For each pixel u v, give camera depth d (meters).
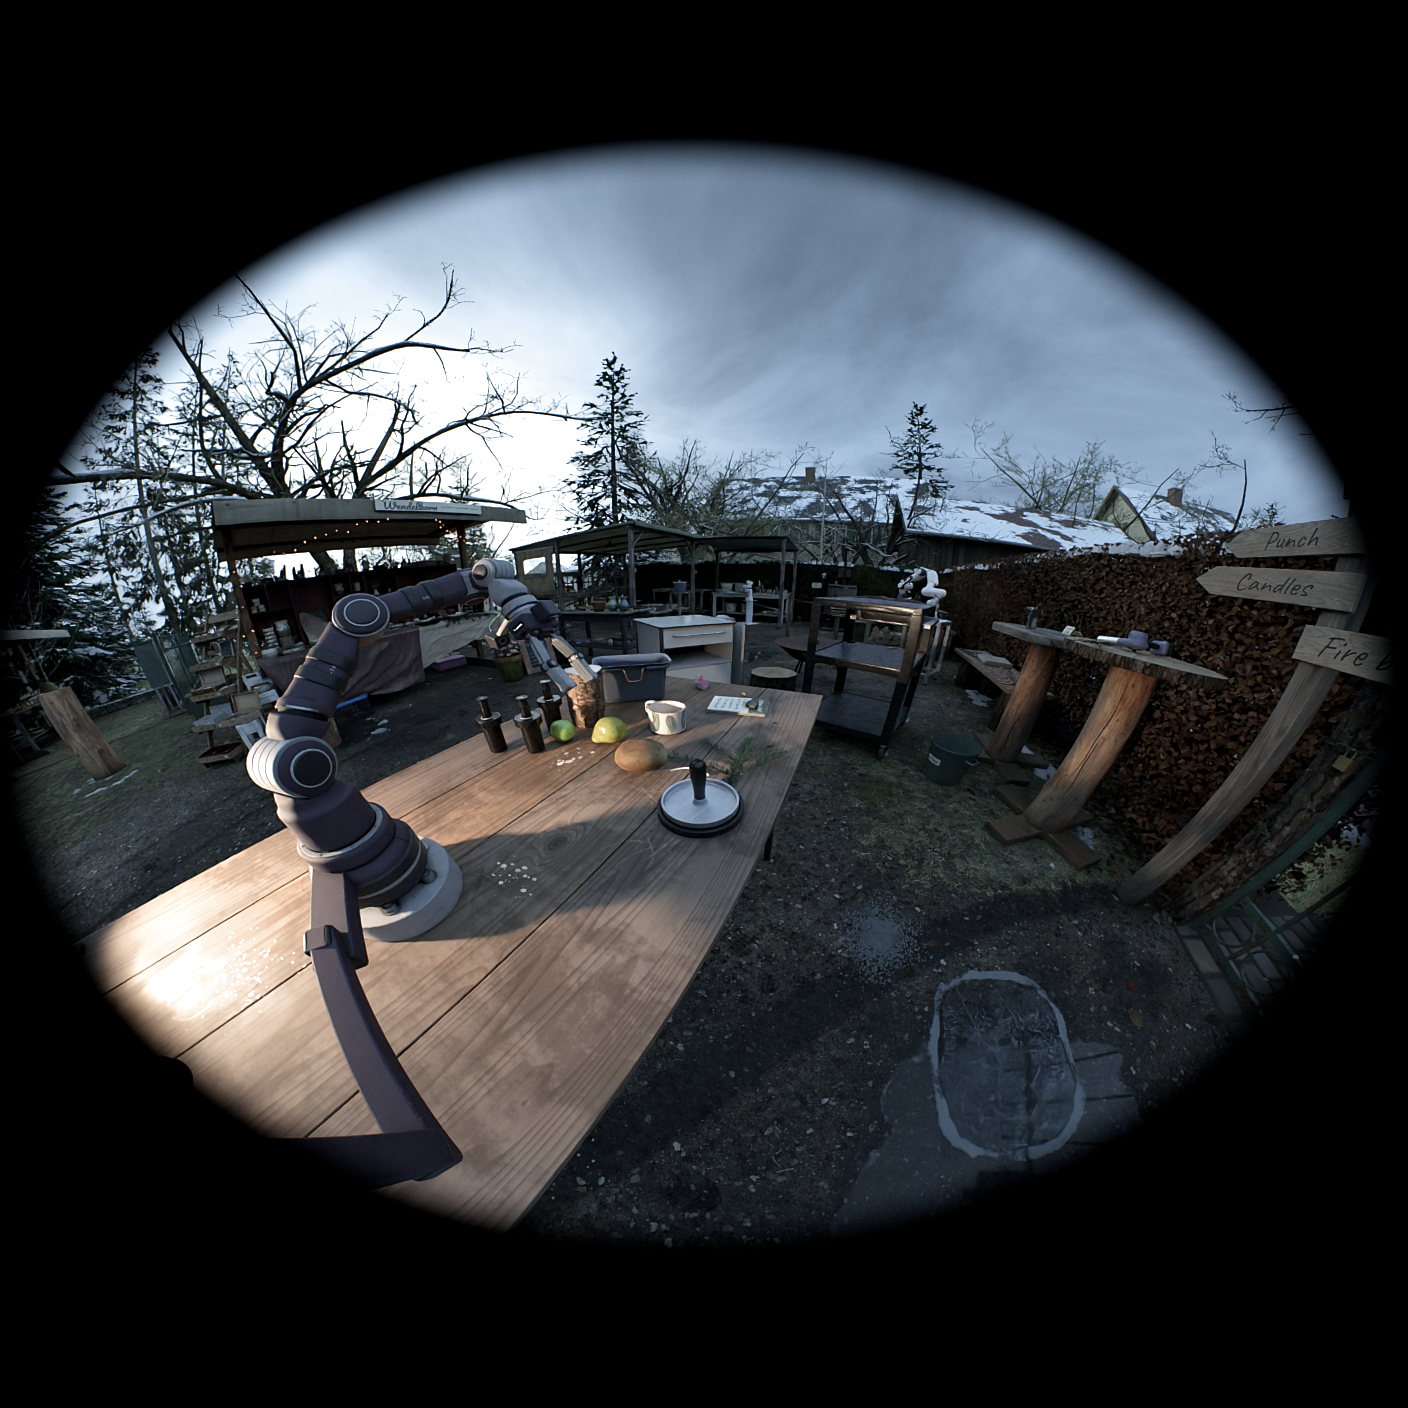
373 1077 0.064
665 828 0.482
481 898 0.331
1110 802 1.138
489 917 0.306
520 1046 0.165
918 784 1.609
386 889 0.247
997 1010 0.475
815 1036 0.523
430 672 3.794
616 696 0.958
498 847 0.422
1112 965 0.466
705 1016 0.602
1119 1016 0.313
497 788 0.561
